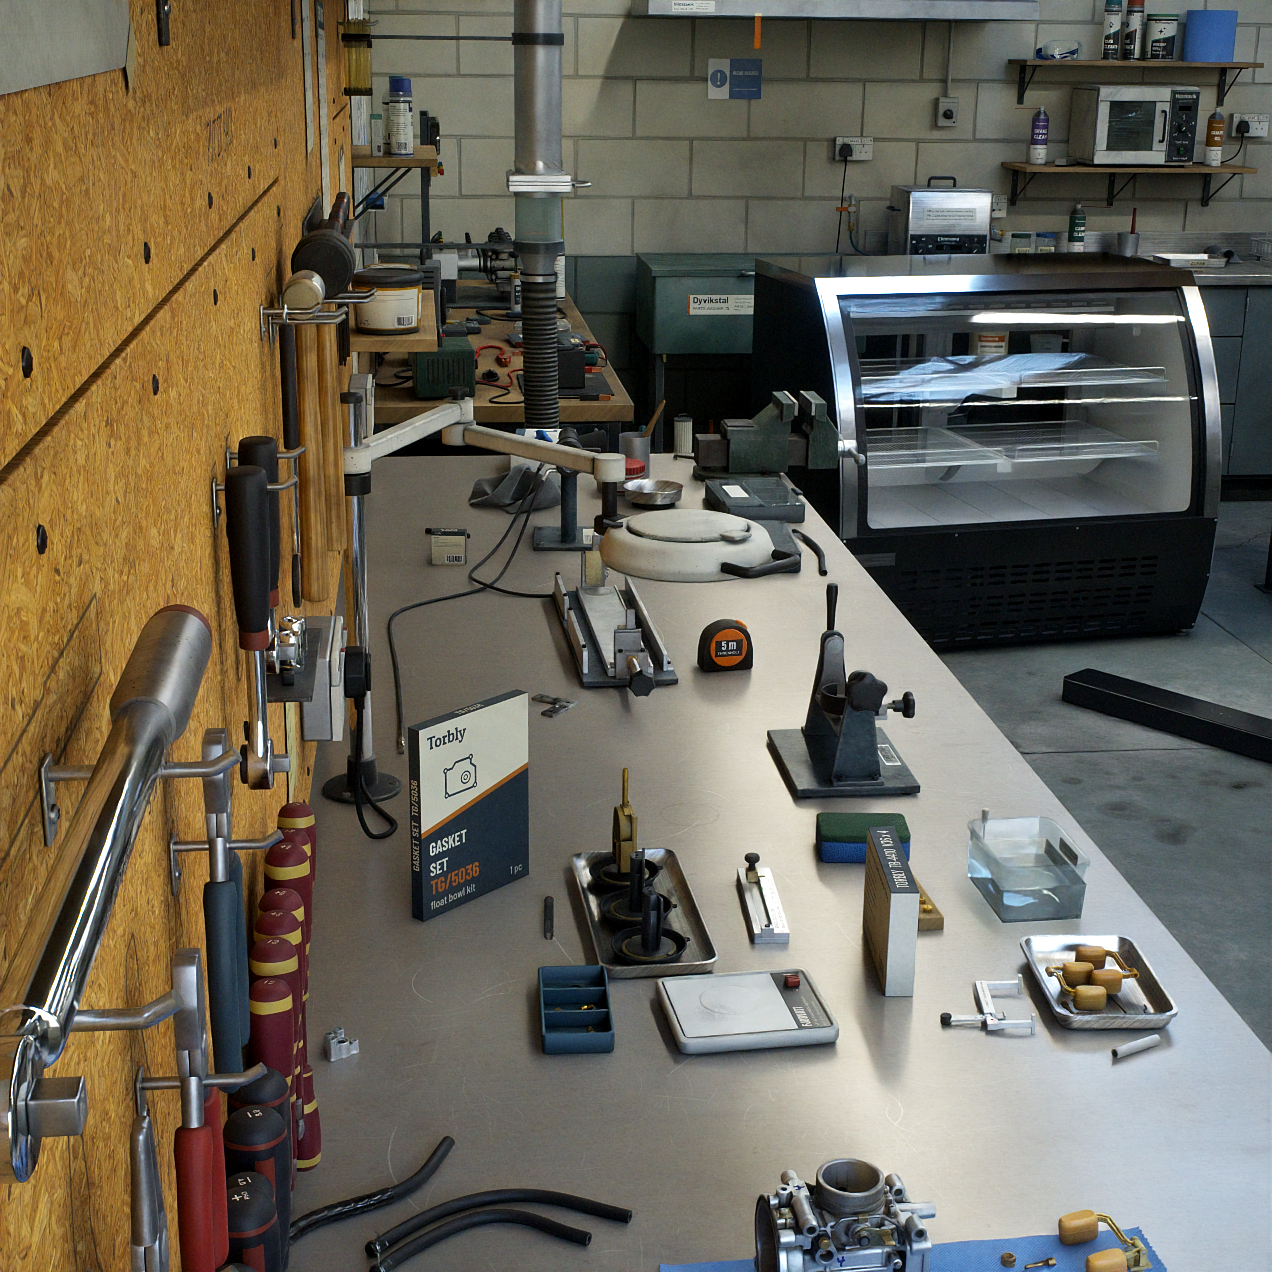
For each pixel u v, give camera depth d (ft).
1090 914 6.232
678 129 24.231
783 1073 5.251
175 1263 2.989
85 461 2.346
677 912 6.177
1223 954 12.444
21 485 1.969
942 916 6.099
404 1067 5.255
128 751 1.918
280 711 5.357
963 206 23.339
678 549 6.623
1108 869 6.572
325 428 5.807
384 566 10.179
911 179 24.754
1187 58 24.190
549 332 13.572
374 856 6.597
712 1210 4.634
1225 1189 4.746
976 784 7.307
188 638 2.262
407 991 5.672
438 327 14.927
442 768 6.030
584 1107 5.071
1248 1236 4.560
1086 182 25.018
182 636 2.259
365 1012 5.547
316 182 7.900
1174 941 6.052
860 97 24.366
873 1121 5.024
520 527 11.021
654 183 24.400
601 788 7.219
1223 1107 5.112
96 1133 2.321
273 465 4.019
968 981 5.777
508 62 23.752
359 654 6.466
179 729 2.096
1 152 1.909
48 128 2.156
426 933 6.039
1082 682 16.987
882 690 6.976
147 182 2.940
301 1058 4.570
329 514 5.885
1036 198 25.021
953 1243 4.513
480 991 5.678
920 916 6.097
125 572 2.640
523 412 14.657
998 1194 4.713
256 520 3.740
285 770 3.936
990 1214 4.633
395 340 8.754
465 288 21.098
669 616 9.369
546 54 12.947
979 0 22.262
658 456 12.929
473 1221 4.544
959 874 6.517
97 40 2.471
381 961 5.853
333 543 5.912
